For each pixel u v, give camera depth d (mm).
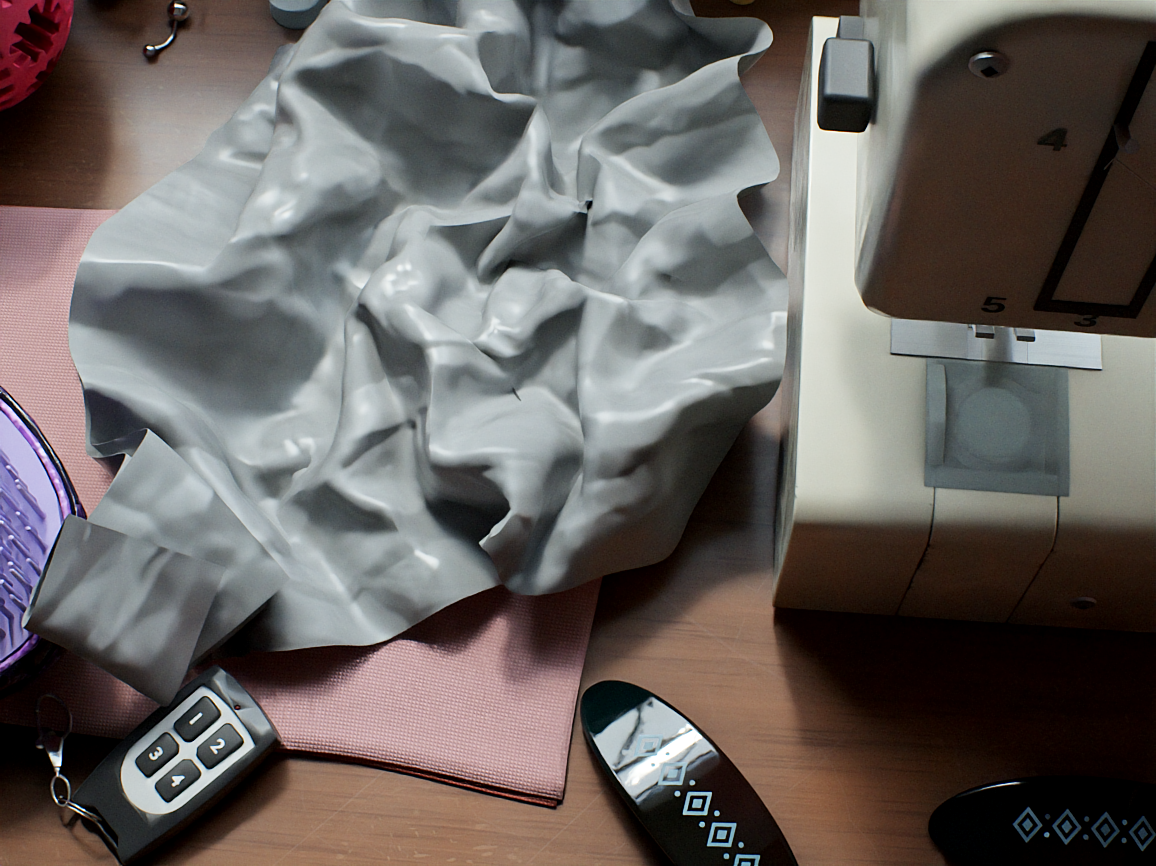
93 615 549
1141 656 598
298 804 583
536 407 594
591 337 579
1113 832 560
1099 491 536
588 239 626
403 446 607
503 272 626
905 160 415
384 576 592
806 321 557
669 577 610
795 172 637
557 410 596
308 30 630
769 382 573
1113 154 400
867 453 541
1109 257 441
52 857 576
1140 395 547
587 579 582
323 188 613
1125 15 360
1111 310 462
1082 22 362
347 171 621
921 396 547
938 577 564
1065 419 544
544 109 659
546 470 574
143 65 686
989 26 368
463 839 578
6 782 585
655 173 629
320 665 596
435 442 582
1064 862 557
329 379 624
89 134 675
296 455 607
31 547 564
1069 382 549
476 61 613
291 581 583
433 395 583
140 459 568
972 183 417
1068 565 547
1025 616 590
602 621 604
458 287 616
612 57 648
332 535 600
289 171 612
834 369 551
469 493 585
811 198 572
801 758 587
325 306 630
